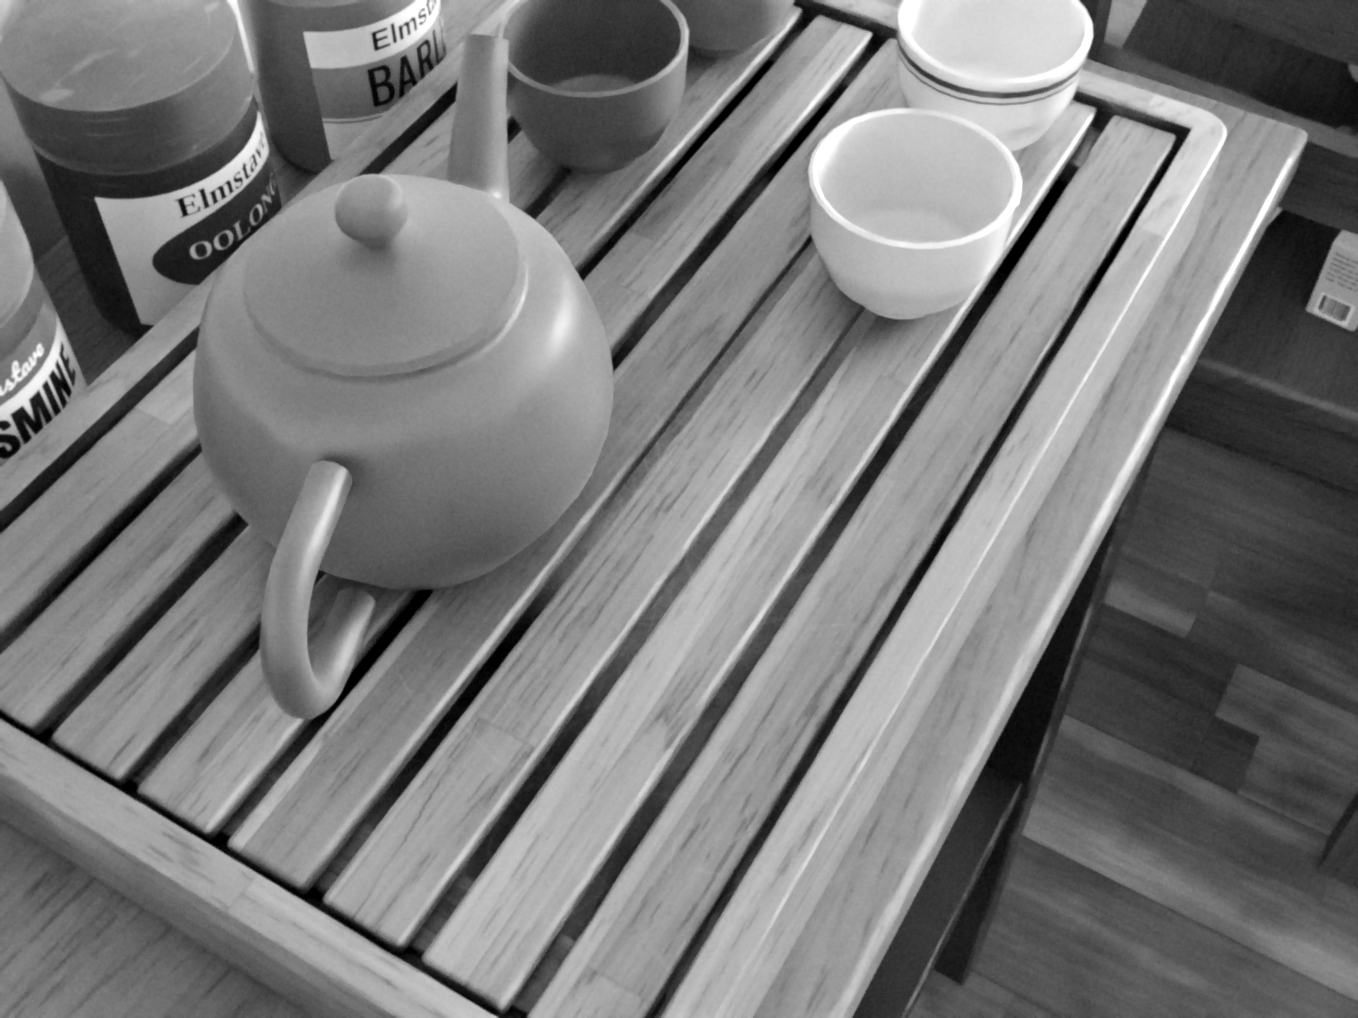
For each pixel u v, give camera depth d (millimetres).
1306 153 891
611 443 497
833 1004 438
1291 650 1458
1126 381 579
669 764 433
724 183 571
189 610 459
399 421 396
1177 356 586
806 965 445
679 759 476
